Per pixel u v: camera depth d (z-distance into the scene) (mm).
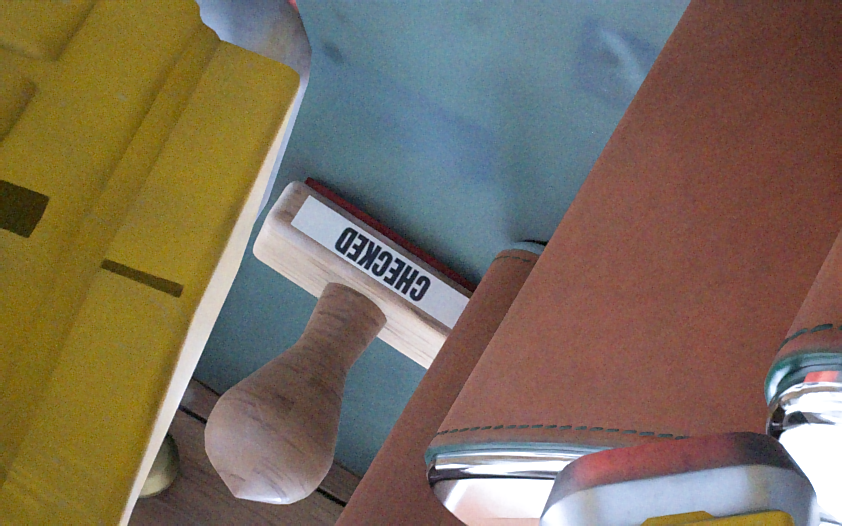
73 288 71
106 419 67
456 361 394
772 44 251
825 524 194
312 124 421
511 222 409
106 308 71
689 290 227
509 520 250
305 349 438
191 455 636
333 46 384
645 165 256
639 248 242
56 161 75
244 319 563
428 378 397
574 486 112
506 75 356
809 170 226
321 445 427
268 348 575
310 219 440
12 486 63
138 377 69
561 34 333
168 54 83
